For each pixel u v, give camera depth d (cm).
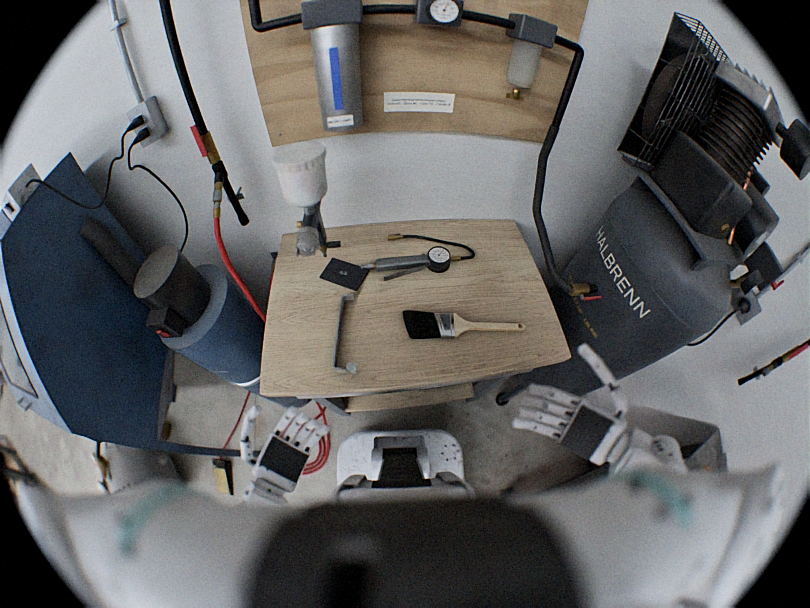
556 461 123.8
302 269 71.7
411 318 64.0
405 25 30.4
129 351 47.4
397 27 30.6
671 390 77.8
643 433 24.0
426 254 72.2
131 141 32.4
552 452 126.7
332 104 37.7
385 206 76.6
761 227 20.2
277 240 81.0
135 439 41.6
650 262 43.5
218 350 62.0
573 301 74.5
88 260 31.7
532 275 74.2
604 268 58.8
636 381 102.0
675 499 5.4
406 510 10.3
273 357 58.7
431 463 93.1
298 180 38.3
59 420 18.0
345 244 76.7
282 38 28.0
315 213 50.2
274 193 64.6
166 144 39.1
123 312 46.2
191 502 7.3
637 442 22.7
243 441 33.6
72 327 26.3
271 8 21.1
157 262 45.3
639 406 97.9
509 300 69.4
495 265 75.1
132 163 37.7
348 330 63.2
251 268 90.4
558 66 36.5
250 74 33.7
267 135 48.7
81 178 23.5
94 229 30.7
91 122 19.3
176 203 55.8
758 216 20.4
